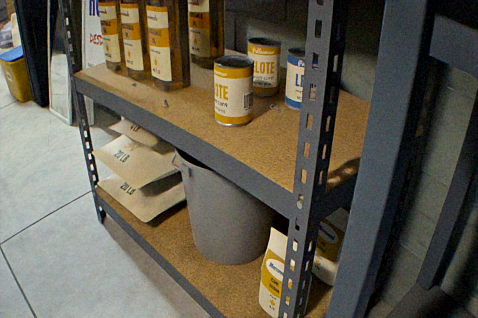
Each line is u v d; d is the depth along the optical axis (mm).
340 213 887
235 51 1096
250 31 1006
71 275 1204
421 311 830
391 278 1057
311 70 430
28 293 1160
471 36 228
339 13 371
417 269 968
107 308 1117
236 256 1012
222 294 976
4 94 2468
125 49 871
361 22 742
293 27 893
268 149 653
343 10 372
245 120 709
